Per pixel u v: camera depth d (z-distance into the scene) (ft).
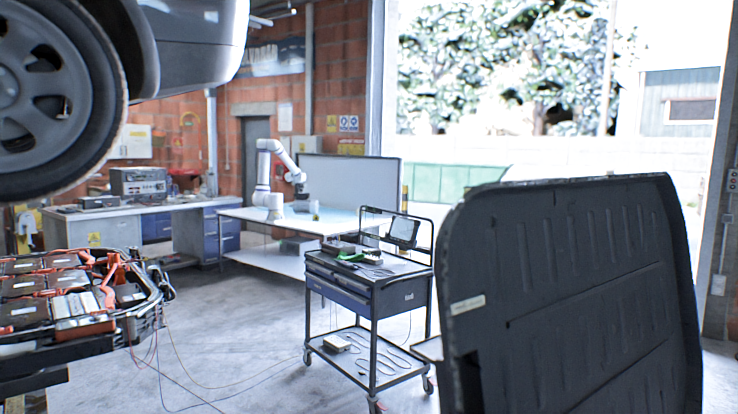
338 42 19.693
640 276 7.209
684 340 8.158
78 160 4.870
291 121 21.966
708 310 12.481
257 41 22.931
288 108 22.005
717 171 11.311
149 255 19.953
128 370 10.059
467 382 4.653
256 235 24.709
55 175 4.754
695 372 8.015
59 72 4.745
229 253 17.774
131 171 16.347
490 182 4.531
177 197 17.854
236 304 14.260
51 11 4.565
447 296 3.985
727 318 12.296
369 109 17.762
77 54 4.782
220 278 16.893
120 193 16.241
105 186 21.173
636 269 7.136
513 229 5.112
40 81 4.690
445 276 3.991
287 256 17.529
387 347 10.136
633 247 7.138
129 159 21.946
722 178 12.009
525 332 5.082
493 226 4.881
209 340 11.659
